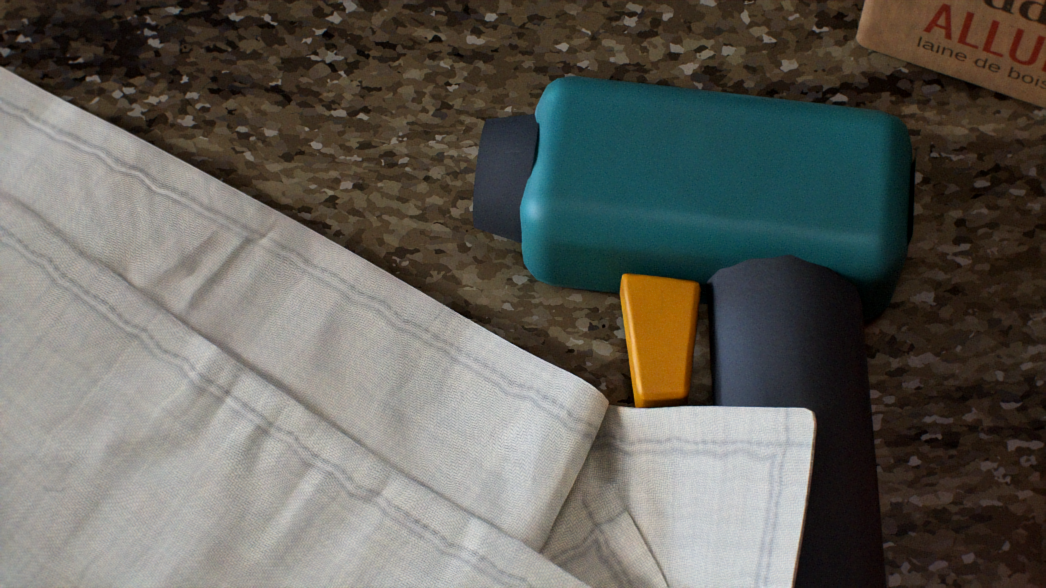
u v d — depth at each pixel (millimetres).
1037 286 467
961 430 450
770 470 405
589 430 435
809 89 494
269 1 509
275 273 466
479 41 502
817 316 427
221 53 502
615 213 435
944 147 486
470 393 449
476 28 504
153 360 455
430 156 486
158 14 508
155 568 431
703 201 435
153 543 433
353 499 438
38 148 486
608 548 433
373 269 467
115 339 457
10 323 460
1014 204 478
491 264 472
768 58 499
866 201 435
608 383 456
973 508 440
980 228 475
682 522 425
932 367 457
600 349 461
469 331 457
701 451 423
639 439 435
